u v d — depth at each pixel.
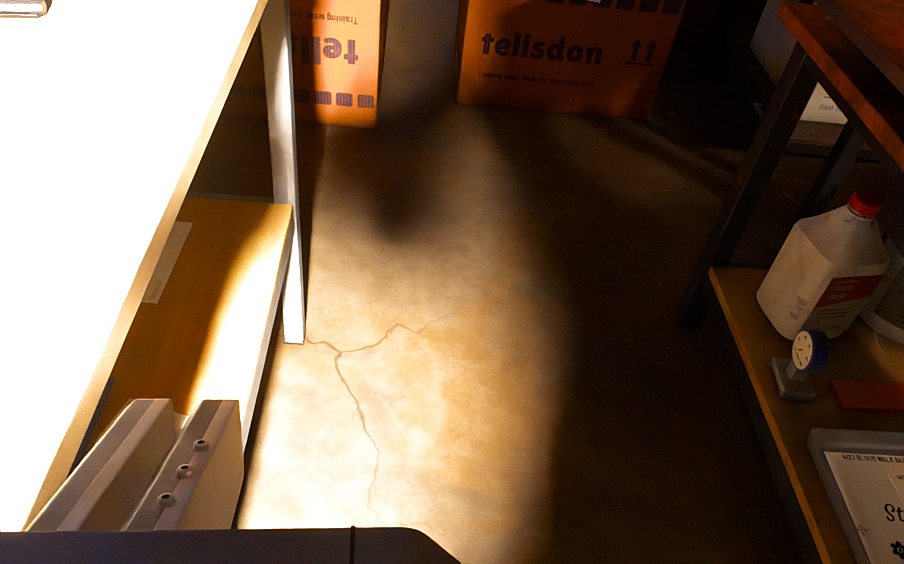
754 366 1.131
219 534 0.091
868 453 1.028
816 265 1.087
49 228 0.352
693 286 1.360
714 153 1.908
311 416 1.175
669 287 1.499
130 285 0.333
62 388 0.287
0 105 0.424
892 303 1.175
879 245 1.074
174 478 0.122
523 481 1.129
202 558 0.087
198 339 0.864
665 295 1.479
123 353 0.837
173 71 0.472
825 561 0.912
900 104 0.838
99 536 0.089
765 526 1.117
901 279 1.148
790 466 1.006
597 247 1.569
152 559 0.086
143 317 0.880
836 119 1.793
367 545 0.090
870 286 1.105
